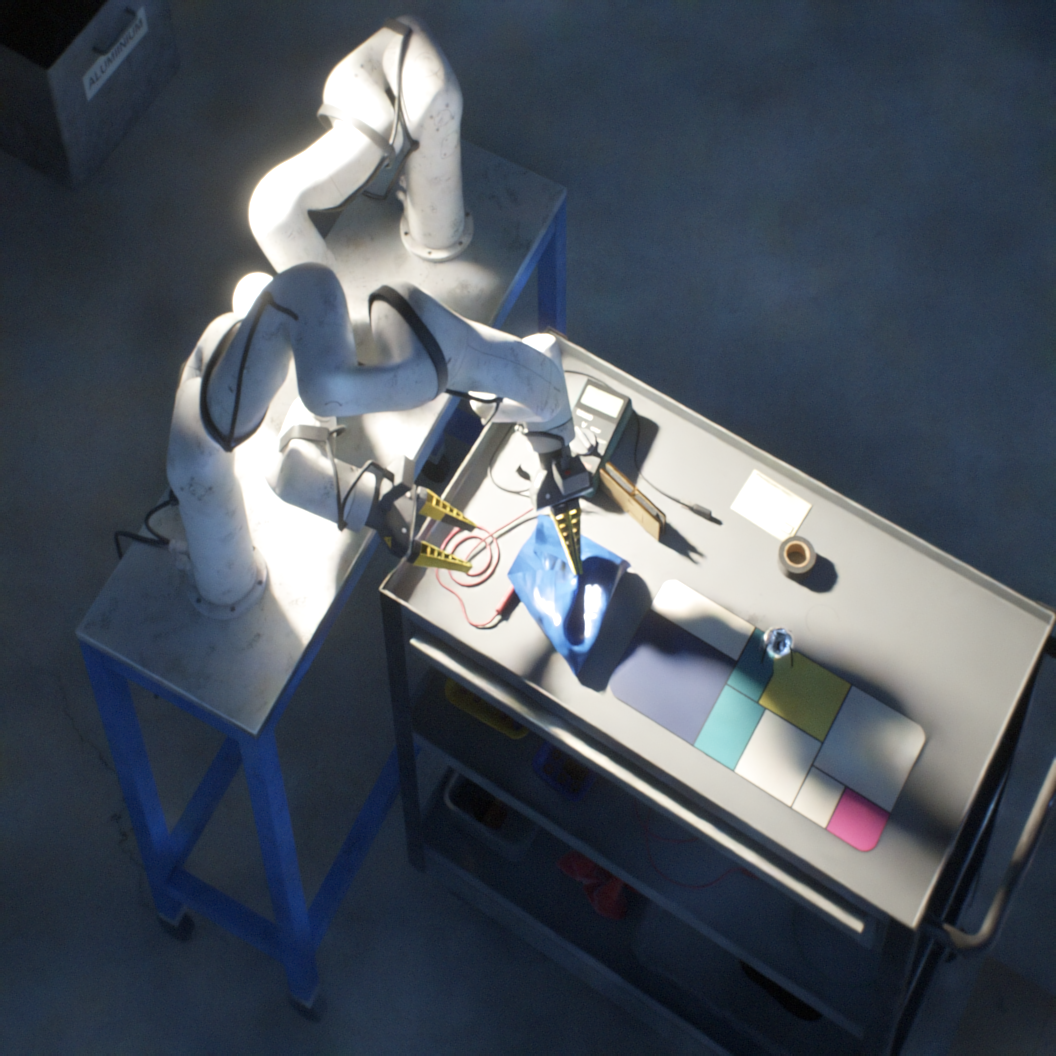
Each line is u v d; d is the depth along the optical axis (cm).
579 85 485.8
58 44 491.5
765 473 325.8
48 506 429.0
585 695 306.4
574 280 456.7
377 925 381.3
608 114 481.1
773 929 322.7
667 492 324.3
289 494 295.6
